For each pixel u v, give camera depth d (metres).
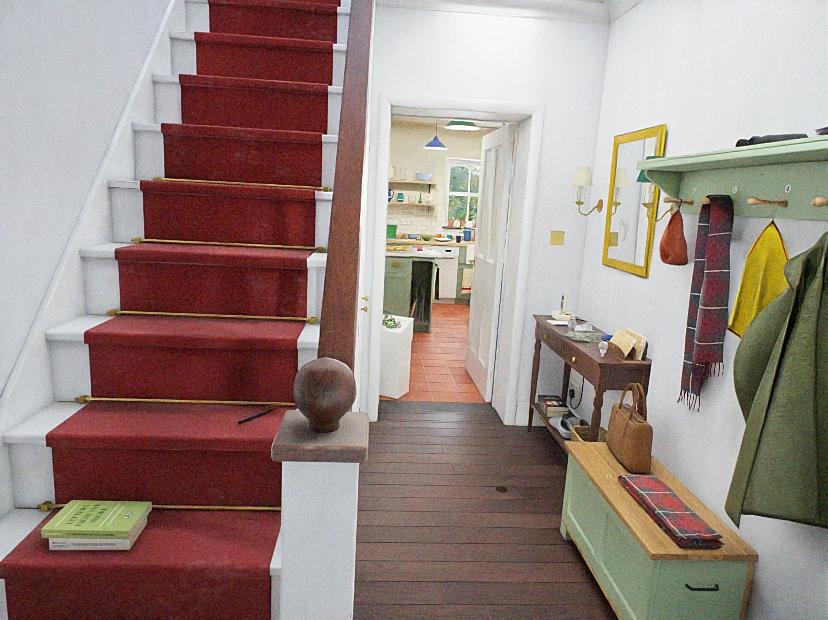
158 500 1.503
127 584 1.310
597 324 3.435
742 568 1.814
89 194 1.844
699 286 2.075
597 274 3.465
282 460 0.721
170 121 2.328
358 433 0.763
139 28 2.199
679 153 2.590
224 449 1.463
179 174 2.160
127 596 1.316
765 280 1.786
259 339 1.630
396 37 3.369
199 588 1.324
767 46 1.891
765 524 1.809
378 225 3.565
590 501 2.330
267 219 2.005
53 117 1.639
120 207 1.972
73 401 1.682
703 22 2.269
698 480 2.176
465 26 3.381
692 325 2.113
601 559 2.193
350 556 0.767
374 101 3.433
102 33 1.909
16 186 1.482
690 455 2.235
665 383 2.441
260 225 2.007
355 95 1.386
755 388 1.741
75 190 1.773
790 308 1.554
